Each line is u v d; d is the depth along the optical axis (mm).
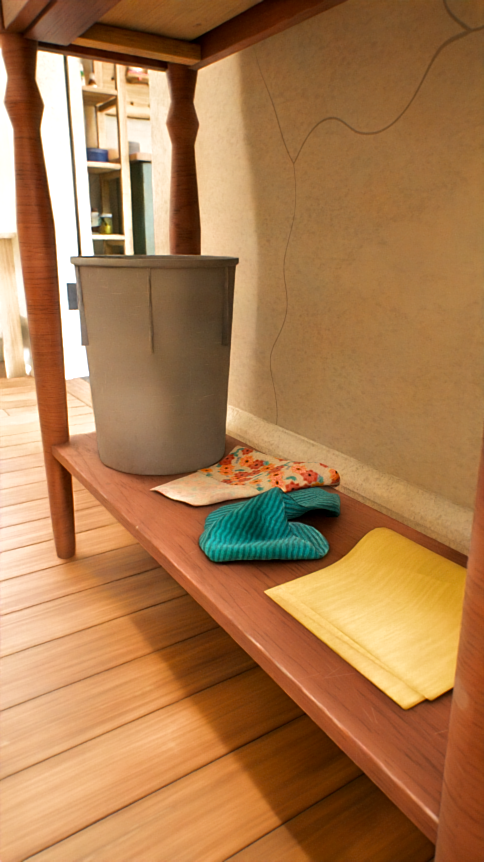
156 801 503
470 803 262
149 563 870
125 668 657
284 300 832
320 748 556
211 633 716
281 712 598
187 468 722
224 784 519
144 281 634
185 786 517
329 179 721
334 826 483
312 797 508
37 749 554
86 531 964
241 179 873
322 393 794
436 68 576
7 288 1933
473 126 552
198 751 552
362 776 528
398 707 363
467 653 249
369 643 413
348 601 461
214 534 541
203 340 679
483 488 229
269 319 869
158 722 584
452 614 436
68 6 581
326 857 459
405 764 324
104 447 735
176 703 608
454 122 568
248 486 659
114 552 900
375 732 345
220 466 736
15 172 723
